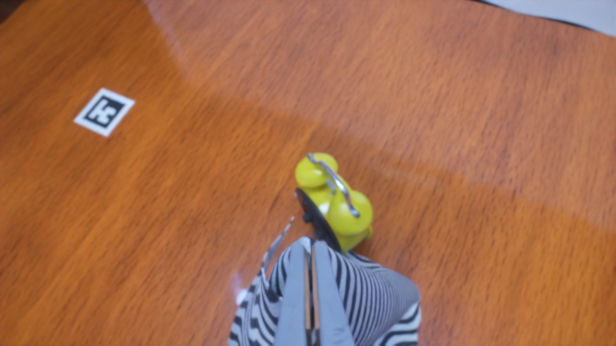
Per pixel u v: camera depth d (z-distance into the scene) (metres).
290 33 0.737
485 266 0.512
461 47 0.686
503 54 0.671
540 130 0.597
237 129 0.646
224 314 0.513
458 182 0.570
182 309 0.520
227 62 0.716
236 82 0.693
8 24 0.825
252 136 0.637
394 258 0.528
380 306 0.261
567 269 0.501
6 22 0.829
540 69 0.650
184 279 0.539
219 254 0.551
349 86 0.667
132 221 0.586
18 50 0.784
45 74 0.745
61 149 0.659
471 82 0.650
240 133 0.642
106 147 0.653
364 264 0.504
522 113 0.614
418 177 0.579
